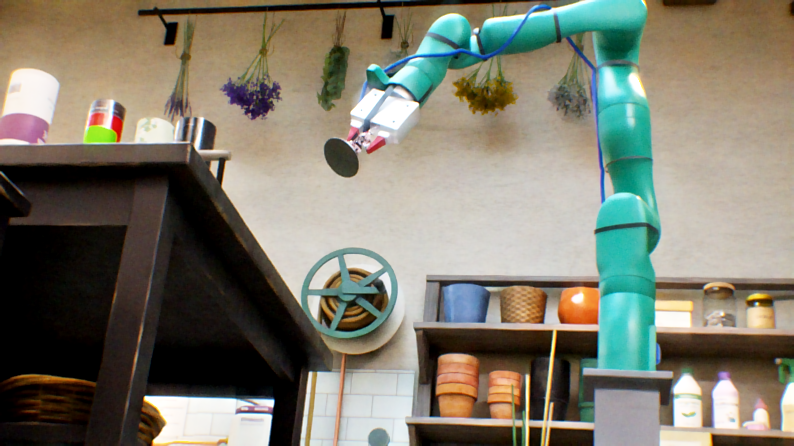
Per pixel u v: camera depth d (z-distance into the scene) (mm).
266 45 4543
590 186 4249
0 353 2253
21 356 2316
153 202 1589
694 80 4344
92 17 4972
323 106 4384
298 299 4279
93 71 4858
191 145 1593
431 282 4135
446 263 4230
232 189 4515
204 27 4847
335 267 4303
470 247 4238
